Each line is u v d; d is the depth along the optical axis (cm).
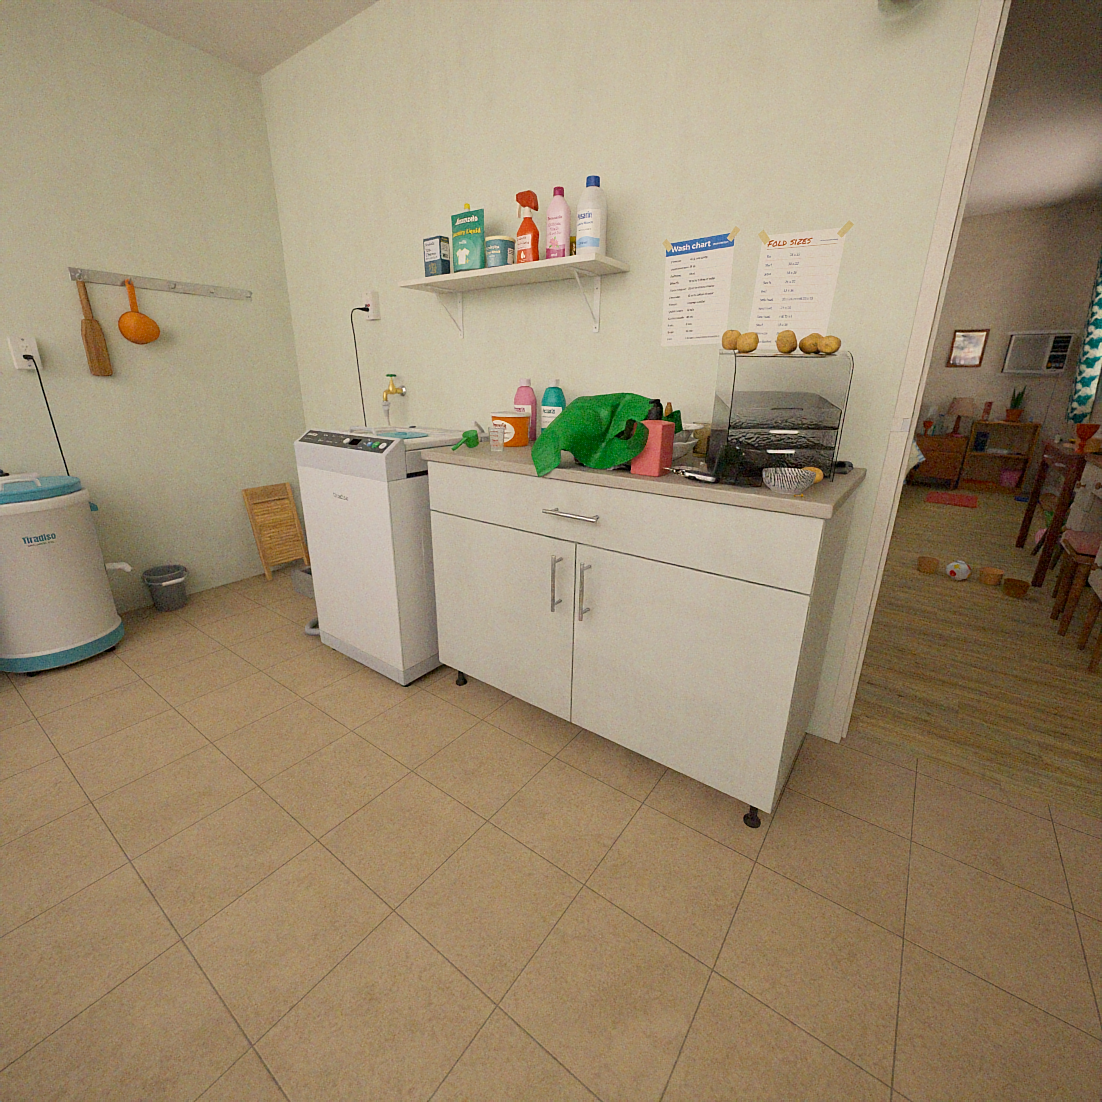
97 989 97.9
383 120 215.2
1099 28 244.1
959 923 111.5
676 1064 88.1
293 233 269.0
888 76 121.7
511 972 101.5
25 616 190.4
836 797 144.8
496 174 189.8
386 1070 87.0
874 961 104.1
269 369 283.9
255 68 247.8
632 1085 85.4
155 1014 94.2
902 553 350.0
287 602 264.6
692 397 167.1
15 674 199.2
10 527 181.8
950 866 124.6
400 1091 84.4
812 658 133.8
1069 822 137.5
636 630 136.5
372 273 241.3
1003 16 111.8
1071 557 245.6
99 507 236.2
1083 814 140.1
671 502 121.8
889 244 128.9
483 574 166.3
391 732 169.2
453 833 132.1
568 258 157.2
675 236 158.3
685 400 168.7
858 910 114.0
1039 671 209.1
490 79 182.1
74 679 196.4
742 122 141.0
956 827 135.5
